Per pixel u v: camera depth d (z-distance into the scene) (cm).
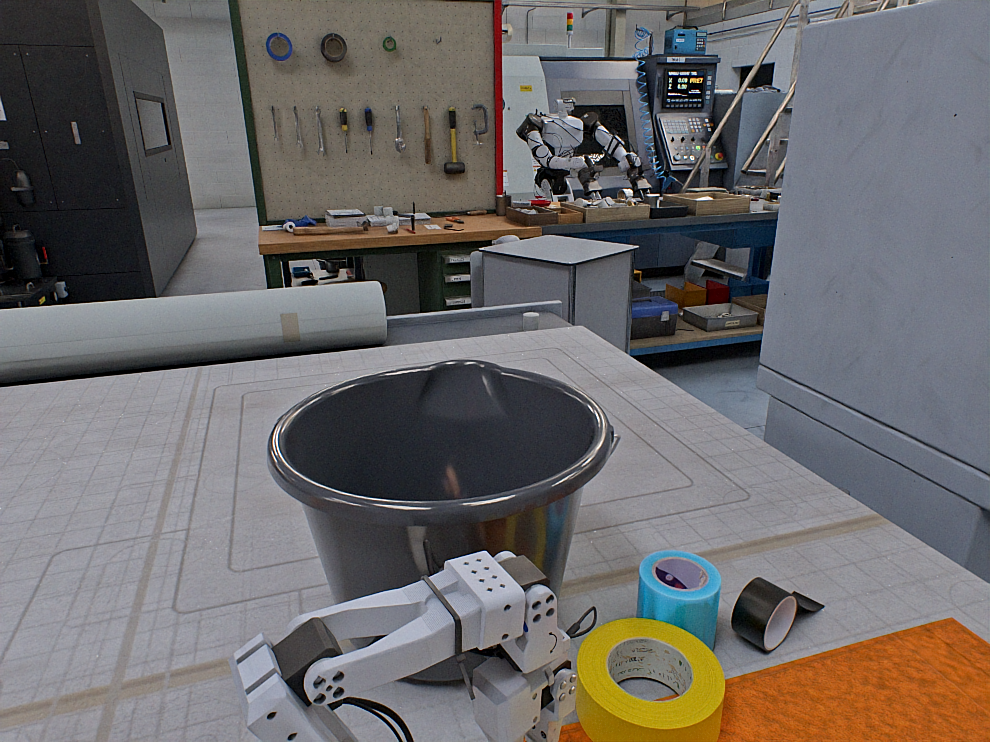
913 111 116.1
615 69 565.5
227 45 1066.0
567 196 454.0
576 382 146.9
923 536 123.9
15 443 122.4
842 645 73.4
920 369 120.4
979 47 104.6
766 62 1082.0
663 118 565.1
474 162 357.6
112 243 497.7
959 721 63.7
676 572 75.0
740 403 337.4
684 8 1209.2
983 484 111.9
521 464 84.6
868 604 79.4
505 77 531.0
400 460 85.9
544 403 81.1
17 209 473.7
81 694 68.5
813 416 146.4
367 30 322.3
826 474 144.8
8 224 474.9
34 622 78.5
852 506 99.1
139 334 160.0
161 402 139.3
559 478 58.6
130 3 577.6
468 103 347.0
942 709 65.0
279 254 290.0
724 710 64.9
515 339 176.2
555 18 1202.9
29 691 69.1
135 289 512.1
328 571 67.0
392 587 61.3
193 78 1066.4
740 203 351.3
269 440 66.6
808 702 65.8
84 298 503.8
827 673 69.1
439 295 317.8
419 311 379.6
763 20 1078.2
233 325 165.8
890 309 124.8
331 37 316.8
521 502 56.2
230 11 302.3
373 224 326.4
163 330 161.4
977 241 108.1
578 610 78.8
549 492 57.5
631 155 418.0
